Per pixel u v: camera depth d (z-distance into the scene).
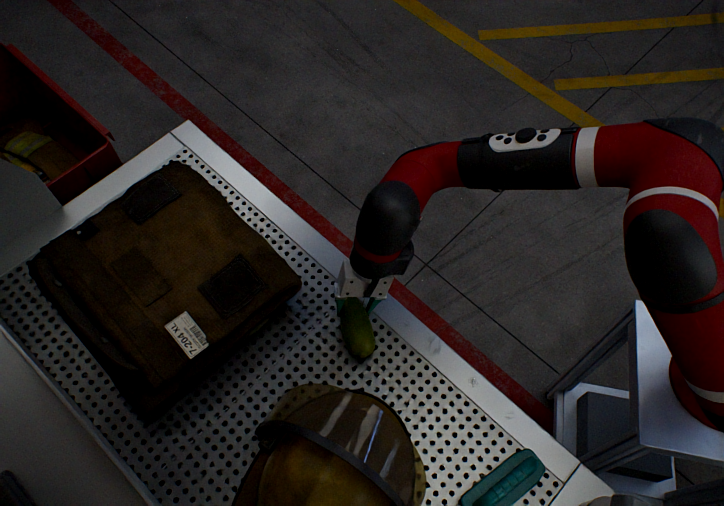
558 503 1.113
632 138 0.868
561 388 1.958
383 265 1.053
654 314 0.852
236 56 2.787
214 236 1.228
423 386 1.203
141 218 1.237
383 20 2.896
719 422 0.979
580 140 0.909
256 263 1.199
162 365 1.118
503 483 1.041
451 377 1.211
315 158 2.544
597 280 2.305
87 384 1.201
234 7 2.921
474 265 2.328
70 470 0.615
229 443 1.153
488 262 2.334
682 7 2.932
